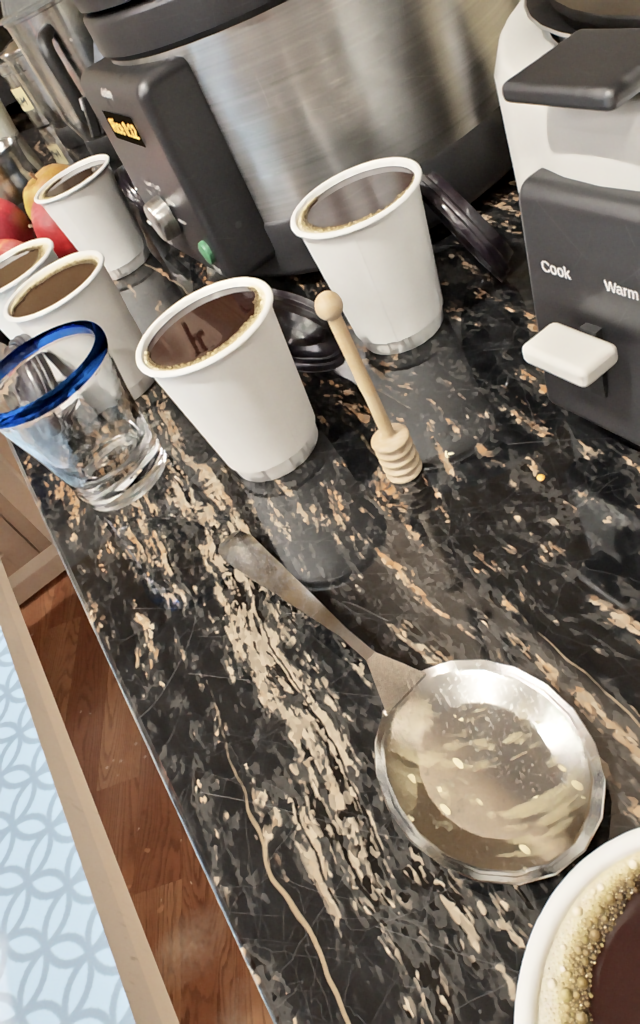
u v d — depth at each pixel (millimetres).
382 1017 226
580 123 242
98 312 494
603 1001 137
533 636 293
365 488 387
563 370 274
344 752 290
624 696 263
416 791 264
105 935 460
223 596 373
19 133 1421
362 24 430
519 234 497
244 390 370
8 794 563
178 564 403
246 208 511
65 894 487
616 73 210
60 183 688
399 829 262
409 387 430
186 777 310
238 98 457
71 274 511
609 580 297
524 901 232
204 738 319
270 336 370
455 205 410
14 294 517
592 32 237
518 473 354
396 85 456
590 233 256
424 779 268
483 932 231
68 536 460
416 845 247
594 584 298
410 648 311
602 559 304
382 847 260
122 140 541
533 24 297
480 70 481
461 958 228
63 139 1160
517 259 477
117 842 1371
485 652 296
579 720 254
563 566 309
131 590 403
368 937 242
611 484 328
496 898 236
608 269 259
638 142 228
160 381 371
